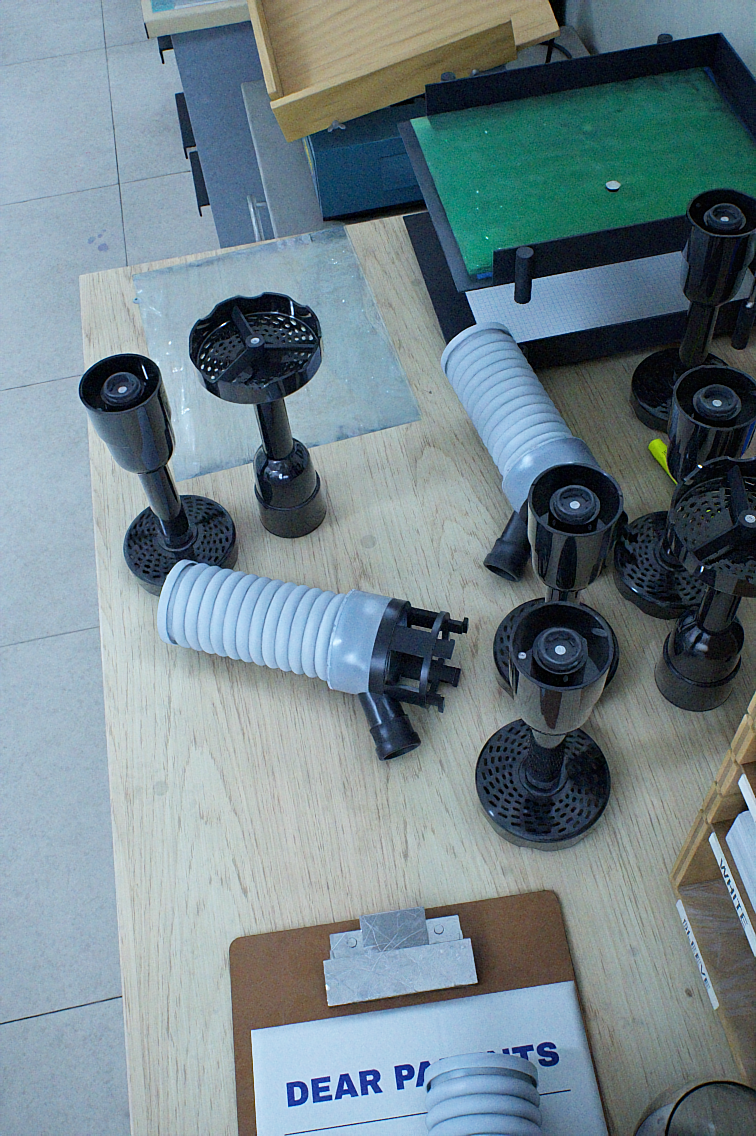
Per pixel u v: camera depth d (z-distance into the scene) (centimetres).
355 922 74.2
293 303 80.5
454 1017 70.2
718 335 104.2
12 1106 137.3
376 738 79.4
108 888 152.8
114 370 79.0
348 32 120.9
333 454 98.8
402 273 112.4
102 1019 142.7
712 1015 69.5
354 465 97.9
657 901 73.9
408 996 71.2
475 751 81.2
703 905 72.4
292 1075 68.9
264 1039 70.2
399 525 93.7
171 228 236.4
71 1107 136.8
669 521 67.1
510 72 104.1
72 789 161.8
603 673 60.7
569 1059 68.3
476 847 76.9
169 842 78.7
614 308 104.6
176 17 145.2
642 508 93.0
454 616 88.1
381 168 124.4
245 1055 69.8
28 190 247.8
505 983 71.2
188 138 177.3
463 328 105.0
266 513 91.9
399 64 112.1
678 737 80.7
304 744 82.4
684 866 70.3
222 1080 69.3
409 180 126.7
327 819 78.9
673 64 107.0
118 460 80.3
